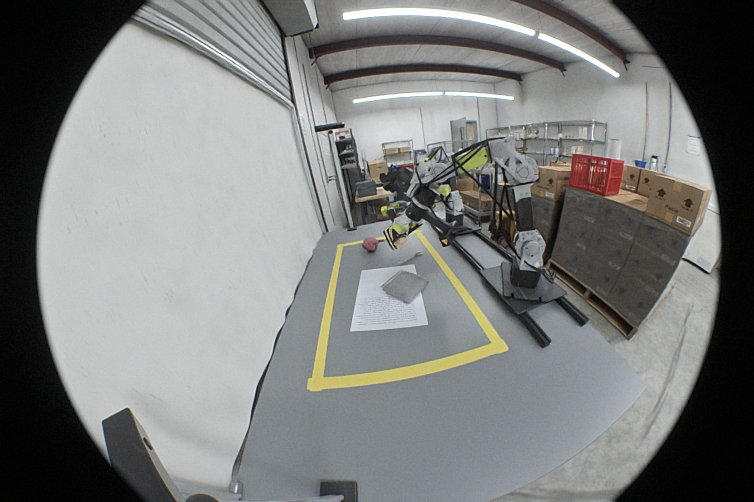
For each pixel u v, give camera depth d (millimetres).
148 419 94
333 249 960
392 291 585
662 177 346
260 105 532
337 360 402
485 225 2606
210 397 208
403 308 523
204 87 257
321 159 2219
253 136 497
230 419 224
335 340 457
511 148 313
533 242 381
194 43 170
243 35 450
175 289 214
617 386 162
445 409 268
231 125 382
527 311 410
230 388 264
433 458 197
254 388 333
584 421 152
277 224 627
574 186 1027
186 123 230
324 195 2121
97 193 87
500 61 2654
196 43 172
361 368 376
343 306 570
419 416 267
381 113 4797
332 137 911
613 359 208
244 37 463
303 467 196
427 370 347
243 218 437
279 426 263
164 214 203
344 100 4515
